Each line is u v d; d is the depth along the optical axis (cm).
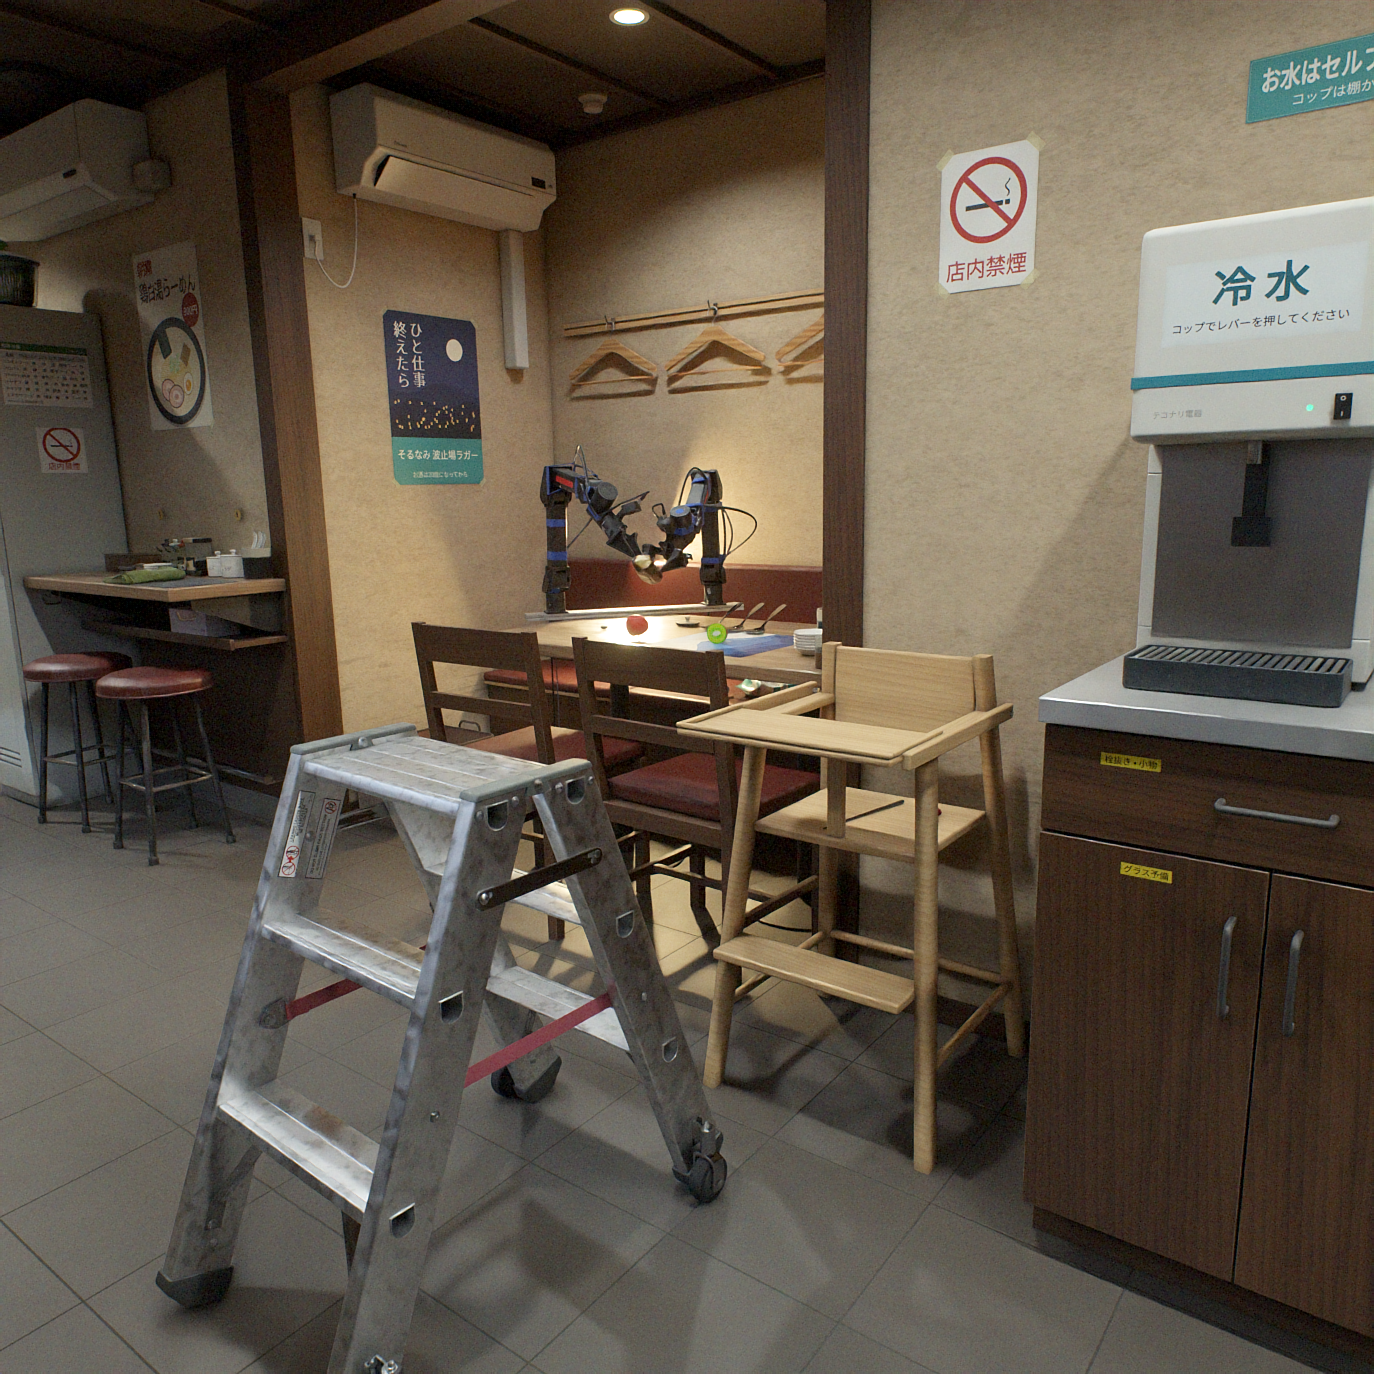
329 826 156.9
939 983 222.9
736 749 346.0
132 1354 141.5
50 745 387.8
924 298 200.0
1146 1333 141.7
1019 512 195.9
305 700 349.9
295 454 337.8
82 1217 168.6
